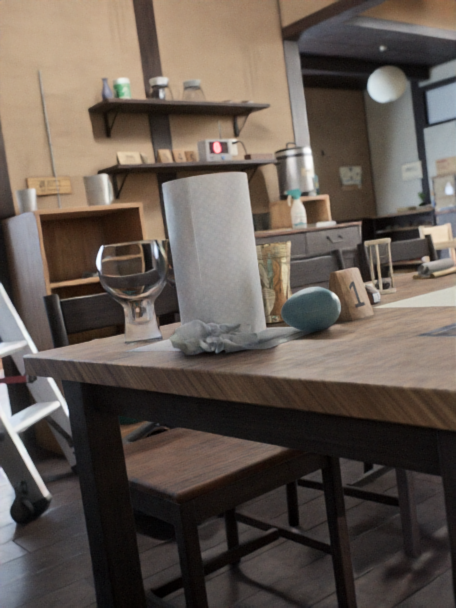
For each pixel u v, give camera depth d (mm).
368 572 1555
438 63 8058
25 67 3065
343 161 8800
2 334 2549
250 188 3876
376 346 738
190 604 1154
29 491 2165
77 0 3227
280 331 957
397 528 1759
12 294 3010
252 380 674
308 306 882
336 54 7044
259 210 3916
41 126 3108
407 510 1577
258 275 997
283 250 1044
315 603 1454
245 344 843
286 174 3811
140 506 1247
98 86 3290
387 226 9016
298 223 3586
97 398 1035
